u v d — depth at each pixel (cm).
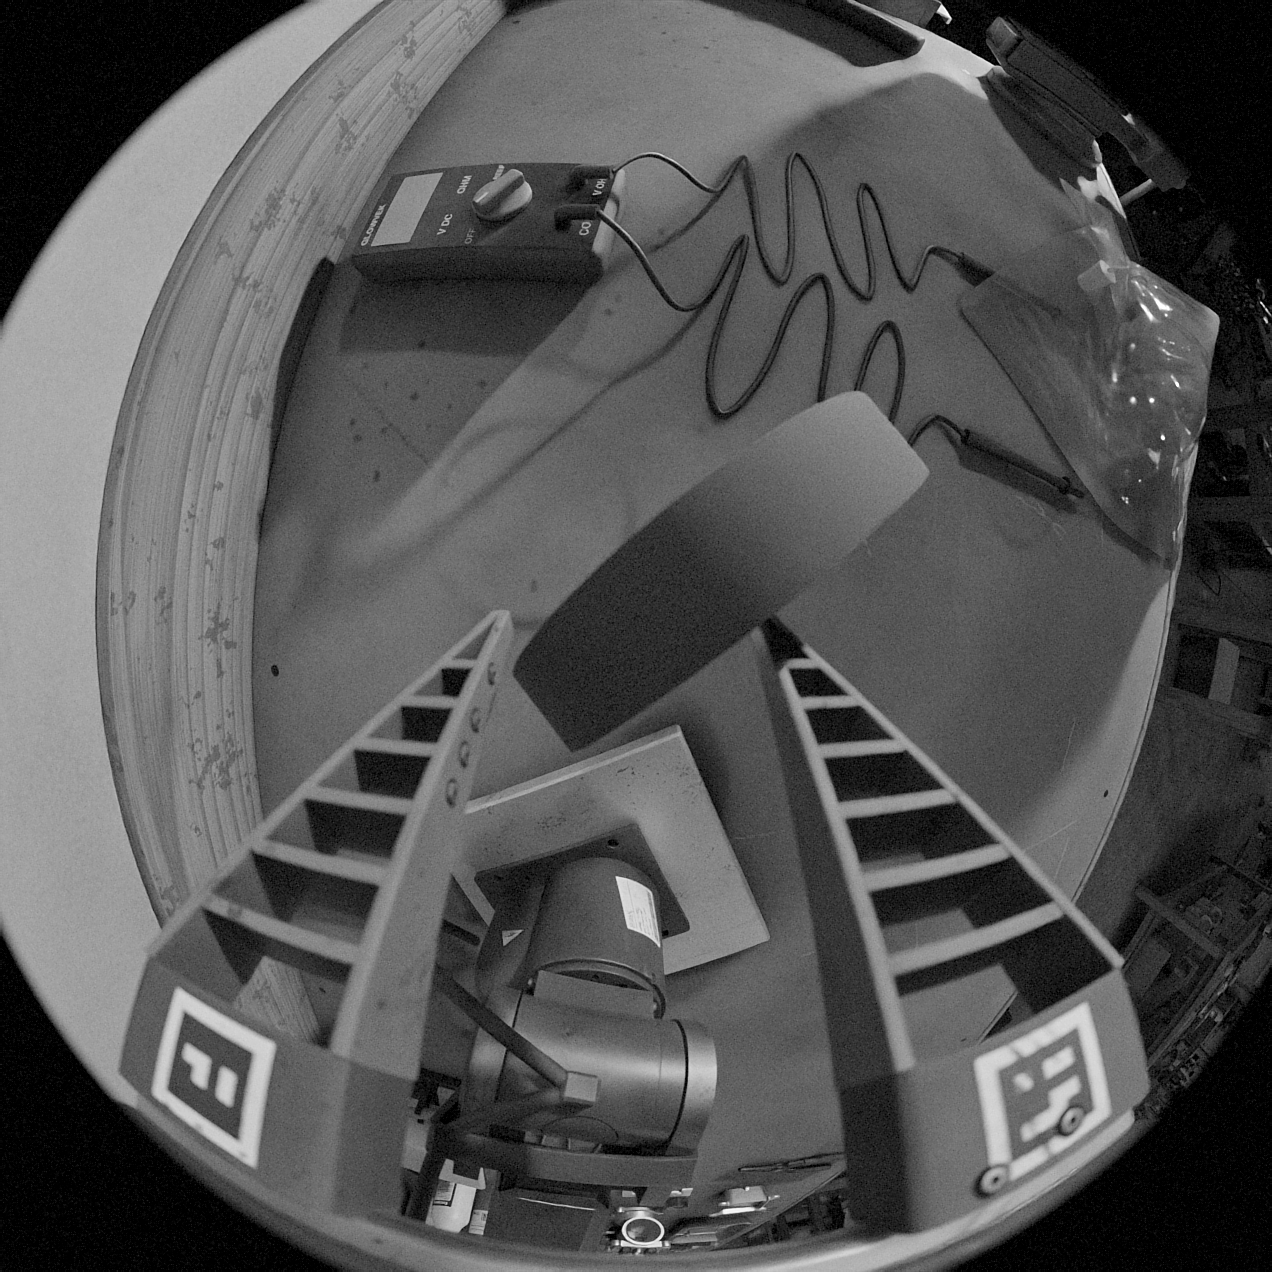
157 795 15.9
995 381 23.3
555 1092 10.2
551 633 9.3
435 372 23.1
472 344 23.0
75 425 8.9
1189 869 140.7
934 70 18.1
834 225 22.0
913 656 25.5
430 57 15.3
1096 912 136.5
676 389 23.5
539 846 24.9
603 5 17.4
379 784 7.6
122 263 7.4
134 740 14.5
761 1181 35.4
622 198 19.7
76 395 8.3
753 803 26.4
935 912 5.9
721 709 25.7
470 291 22.5
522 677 11.1
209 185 9.5
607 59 19.3
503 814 24.6
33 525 7.8
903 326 22.9
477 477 24.0
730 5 17.3
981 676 25.7
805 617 25.1
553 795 24.5
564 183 18.5
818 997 28.9
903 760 7.2
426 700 8.3
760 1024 29.2
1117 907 137.7
